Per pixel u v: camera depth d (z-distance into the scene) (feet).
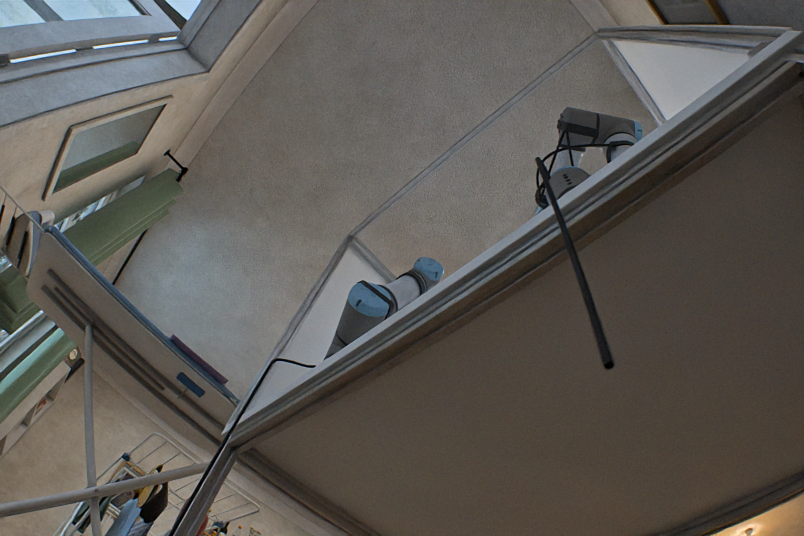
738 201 1.662
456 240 8.136
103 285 3.383
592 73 6.319
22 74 3.359
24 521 8.134
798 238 1.671
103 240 5.857
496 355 2.279
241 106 7.552
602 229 1.721
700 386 2.165
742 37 1.641
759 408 2.175
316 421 2.801
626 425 2.385
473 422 2.555
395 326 2.296
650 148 1.645
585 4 5.796
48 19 6.702
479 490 2.898
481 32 6.338
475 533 3.215
